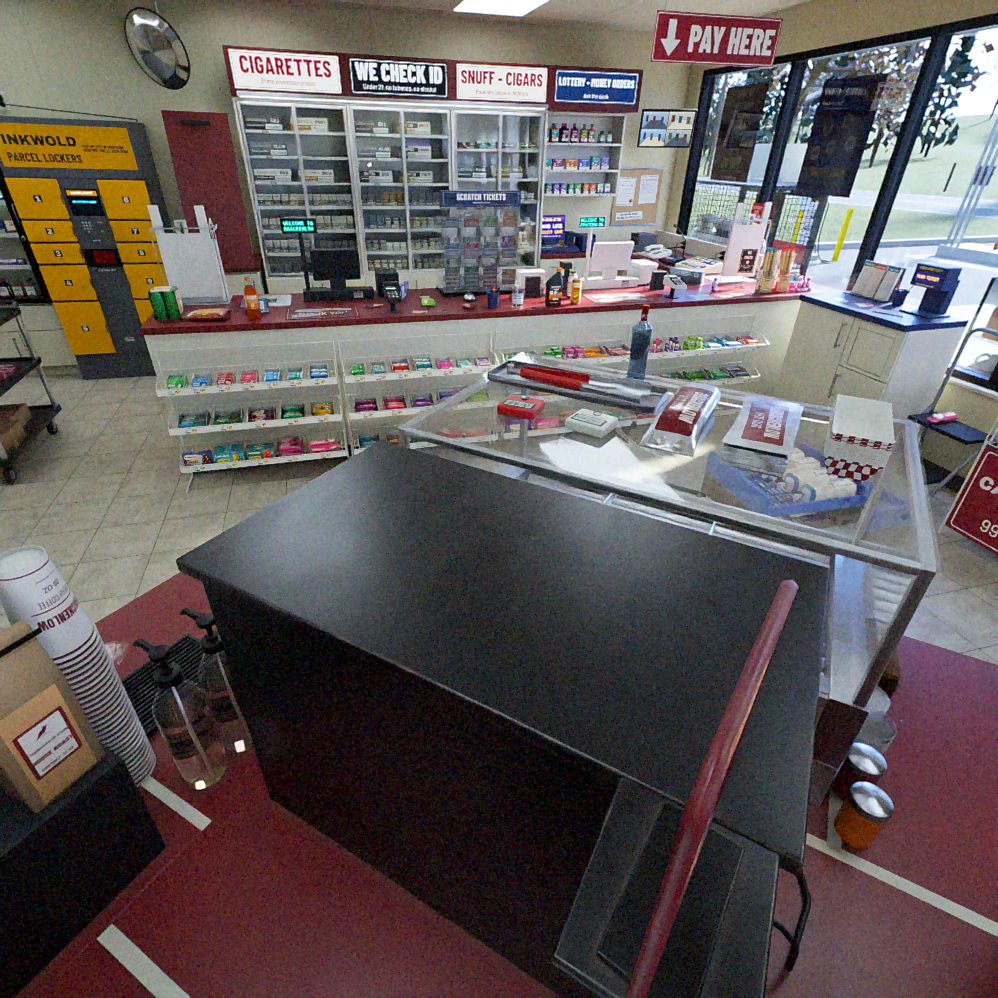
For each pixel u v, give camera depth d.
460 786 0.638
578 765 0.492
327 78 4.433
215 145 4.355
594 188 5.599
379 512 0.797
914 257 11.495
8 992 0.740
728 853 0.412
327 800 0.847
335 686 0.677
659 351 3.841
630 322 3.919
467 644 0.588
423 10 4.610
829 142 4.257
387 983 0.761
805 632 0.612
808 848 0.916
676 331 4.051
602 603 0.644
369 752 0.711
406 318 3.479
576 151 5.589
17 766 0.683
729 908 0.389
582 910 0.386
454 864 0.733
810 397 3.930
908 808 0.976
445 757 0.626
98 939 0.801
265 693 0.785
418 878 0.810
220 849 0.900
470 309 3.646
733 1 4.198
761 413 0.985
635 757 0.482
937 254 11.726
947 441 3.622
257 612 0.690
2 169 4.185
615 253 4.148
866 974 0.782
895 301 3.608
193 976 0.767
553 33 5.075
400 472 0.895
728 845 0.417
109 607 2.598
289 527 0.762
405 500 0.825
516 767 0.567
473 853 0.694
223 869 0.875
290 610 0.627
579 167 5.467
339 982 0.762
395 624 0.611
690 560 0.715
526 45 5.064
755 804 0.451
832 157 4.247
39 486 3.484
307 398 3.548
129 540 3.031
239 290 4.806
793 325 4.295
